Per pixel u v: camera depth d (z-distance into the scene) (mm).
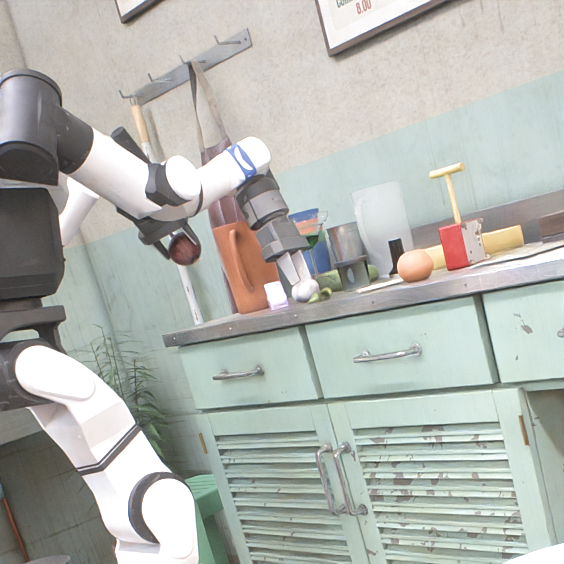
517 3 1916
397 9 2093
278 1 2345
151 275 3135
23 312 1753
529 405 1617
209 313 2990
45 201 1718
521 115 1999
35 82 1571
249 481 2257
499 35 1968
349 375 1869
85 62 2971
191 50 2621
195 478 2971
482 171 2113
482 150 2094
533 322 1527
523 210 2055
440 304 1646
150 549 2000
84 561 3379
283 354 1985
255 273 2182
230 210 2681
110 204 3152
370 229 2402
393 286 1786
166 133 2822
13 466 3206
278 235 1987
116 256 3237
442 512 1826
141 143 2829
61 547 3322
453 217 2189
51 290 1770
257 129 2553
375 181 2335
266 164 1992
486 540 1781
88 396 1818
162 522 1916
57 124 1586
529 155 2019
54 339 1832
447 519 1838
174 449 3421
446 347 1672
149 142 2833
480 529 1775
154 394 3382
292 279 2017
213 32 2538
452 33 2042
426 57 2108
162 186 1744
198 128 2640
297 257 2046
